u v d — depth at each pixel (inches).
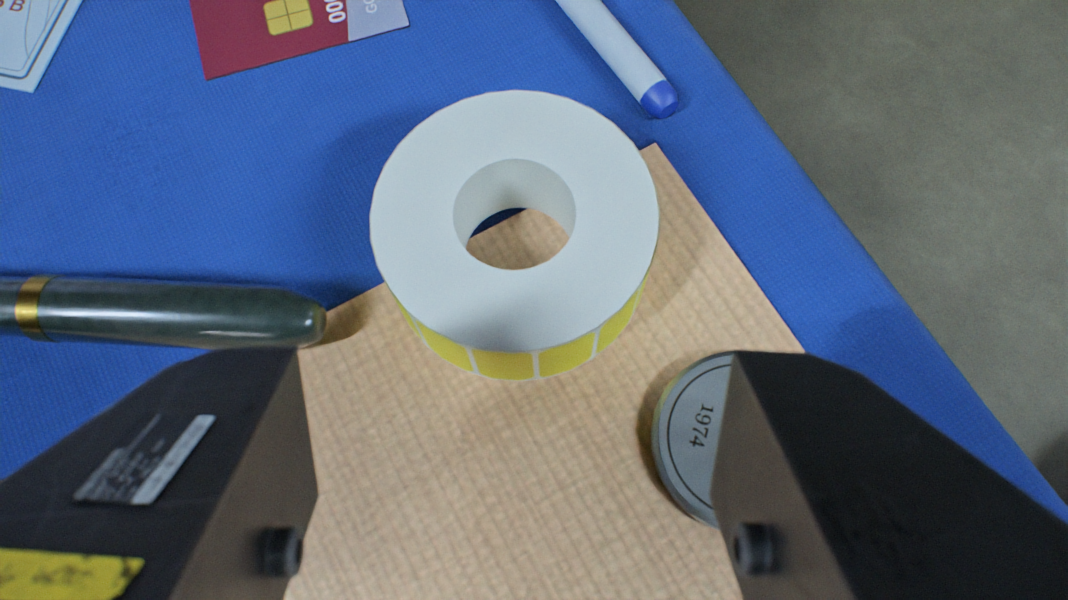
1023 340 36.71
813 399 3.54
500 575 5.96
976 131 40.55
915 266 38.09
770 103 41.39
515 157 6.18
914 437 3.30
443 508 6.13
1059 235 38.48
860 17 43.14
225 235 7.09
